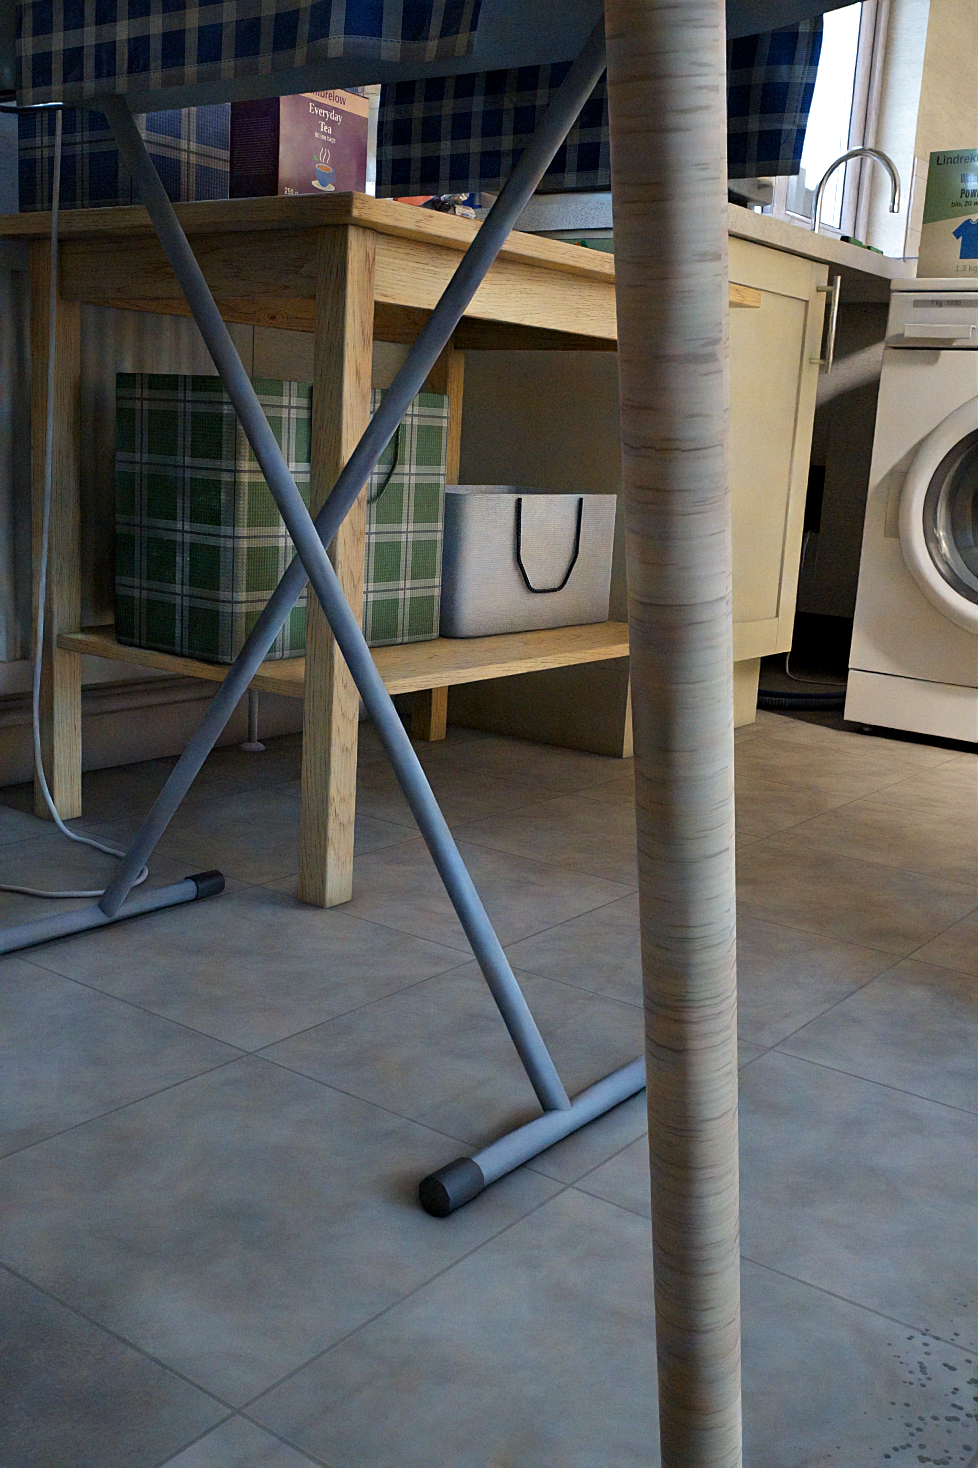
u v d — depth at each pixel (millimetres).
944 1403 841
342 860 1643
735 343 2452
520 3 1091
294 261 1553
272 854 1829
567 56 1233
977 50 4568
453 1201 1001
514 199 1113
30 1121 1112
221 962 1458
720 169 290
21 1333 857
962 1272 977
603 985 1454
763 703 3042
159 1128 1112
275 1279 925
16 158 1954
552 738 2572
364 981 1429
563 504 2154
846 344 3372
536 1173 1076
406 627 1941
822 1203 1056
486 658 1867
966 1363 879
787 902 1753
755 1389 844
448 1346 867
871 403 3355
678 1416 407
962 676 2679
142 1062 1223
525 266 1755
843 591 3455
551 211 2422
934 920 1716
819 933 1647
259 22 946
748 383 2512
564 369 2458
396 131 1401
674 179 286
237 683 1364
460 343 2400
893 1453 796
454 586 2011
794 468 2696
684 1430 408
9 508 1922
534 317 1786
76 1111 1132
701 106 283
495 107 1330
